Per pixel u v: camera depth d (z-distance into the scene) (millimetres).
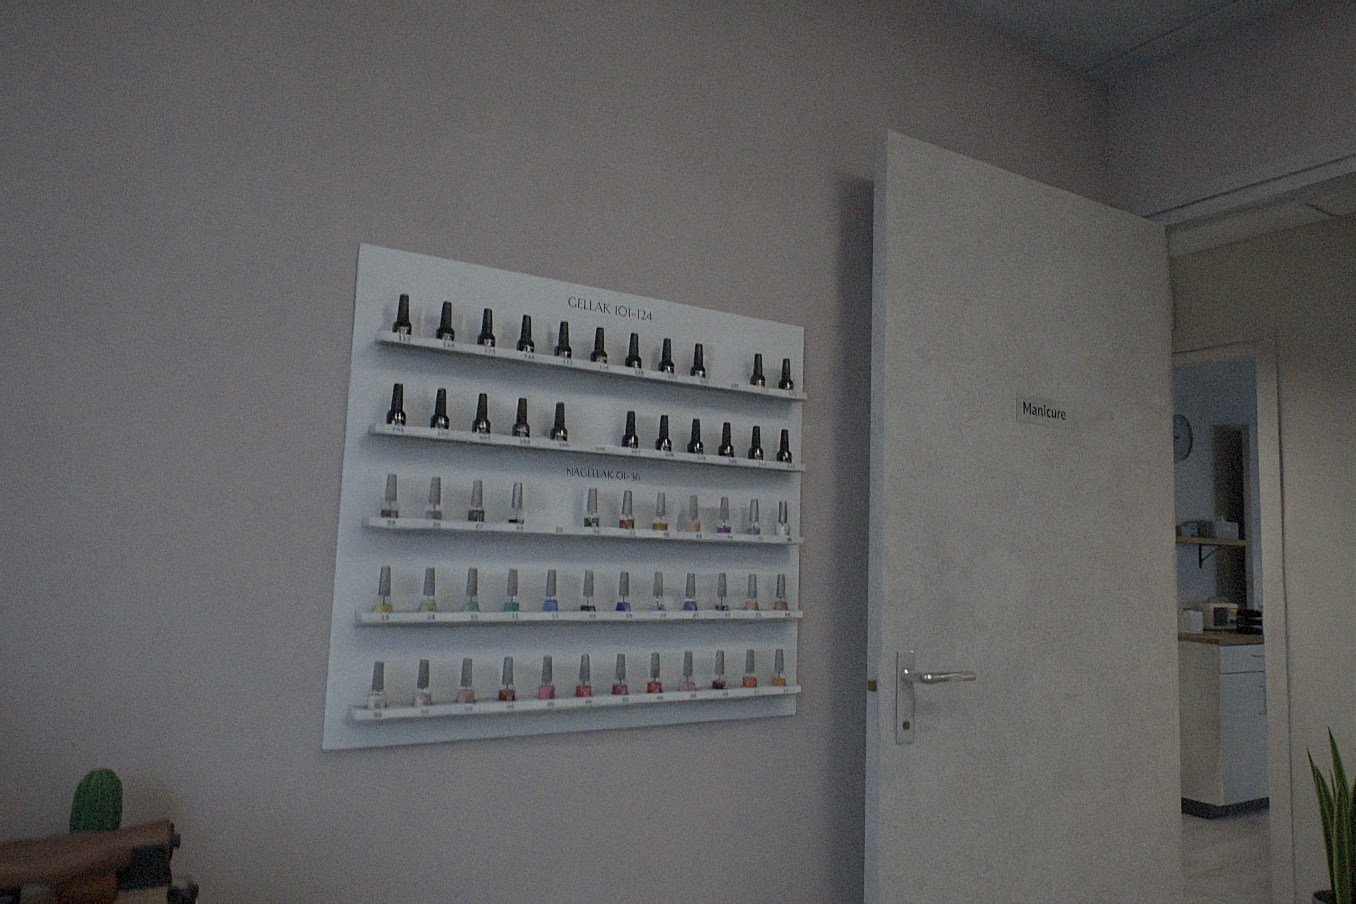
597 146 1708
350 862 1400
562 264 1654
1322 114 2067
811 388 1925
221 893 1310
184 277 1343
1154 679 2190
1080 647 2061
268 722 1357
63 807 1224
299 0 1454
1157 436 2267
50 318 1256
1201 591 5509
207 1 1385
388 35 1523
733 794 1756
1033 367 2048
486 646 1520
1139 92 2454
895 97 2114
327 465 1425
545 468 1596
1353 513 3307
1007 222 2039
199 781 1306
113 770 1255
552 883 1560
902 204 1877
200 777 1307
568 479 1616
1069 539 2068
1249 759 4817
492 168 1599
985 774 1880
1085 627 2075
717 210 1836
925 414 1867
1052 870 1961
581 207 1682
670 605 1702
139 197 1321
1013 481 1987
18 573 1217
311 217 1439
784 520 1804
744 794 1769
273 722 1360
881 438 1812
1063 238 2136
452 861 1478
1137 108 2455
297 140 1437
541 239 1636
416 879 1448
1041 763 1968
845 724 1907
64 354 1261
